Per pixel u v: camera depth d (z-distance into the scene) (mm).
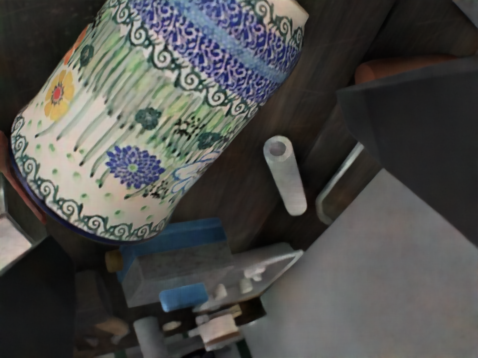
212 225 423
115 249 407
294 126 327
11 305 63
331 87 297
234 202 415
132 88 130
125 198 154
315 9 219
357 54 271
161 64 125
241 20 120
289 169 338
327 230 663
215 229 420
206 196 379
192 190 358
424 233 457
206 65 126
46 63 182
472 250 388
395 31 262
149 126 136
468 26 285
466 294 402
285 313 888
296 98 293
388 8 238
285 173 342
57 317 74
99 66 131
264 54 129
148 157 143
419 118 58
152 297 401
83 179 146
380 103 67
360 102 74
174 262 379
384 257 537
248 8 120
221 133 150
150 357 700
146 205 161
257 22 122
